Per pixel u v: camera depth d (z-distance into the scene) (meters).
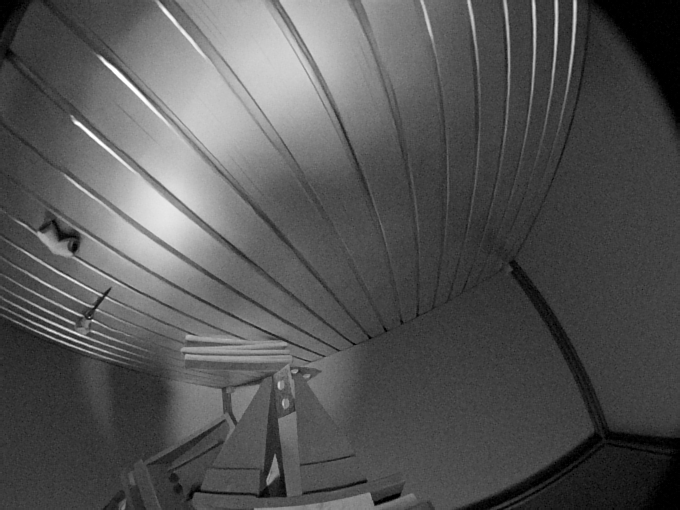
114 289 0.229
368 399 0.554
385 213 0.242
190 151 0.136
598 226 0.140
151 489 0.067
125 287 0.234
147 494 0.065
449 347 0.501
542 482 0.171
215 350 0.400
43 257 0.139
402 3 0.056
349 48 0.091
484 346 0.445
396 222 0.258
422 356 0.533
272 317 0.390
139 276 0.227
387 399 0.527
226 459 0.069
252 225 0.218
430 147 0.171
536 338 0.359
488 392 0.386
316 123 0.143
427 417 0.446
